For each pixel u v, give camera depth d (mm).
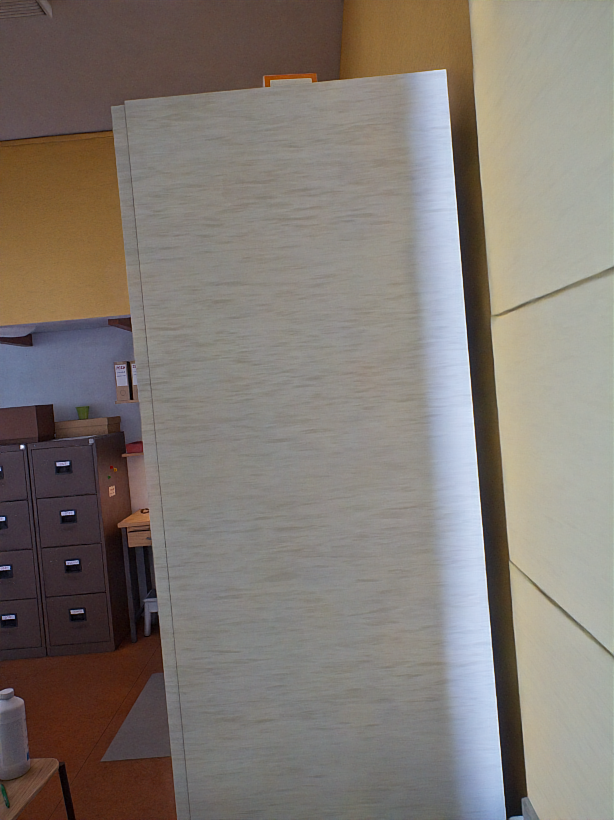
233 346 853
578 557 575
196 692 867
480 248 881
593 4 462
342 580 859
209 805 871
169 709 871
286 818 870
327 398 853
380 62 1730
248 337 853
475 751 862
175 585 864
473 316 952
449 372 848
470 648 858
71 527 4171
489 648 857
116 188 3785
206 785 871
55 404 4804
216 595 863
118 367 4442
